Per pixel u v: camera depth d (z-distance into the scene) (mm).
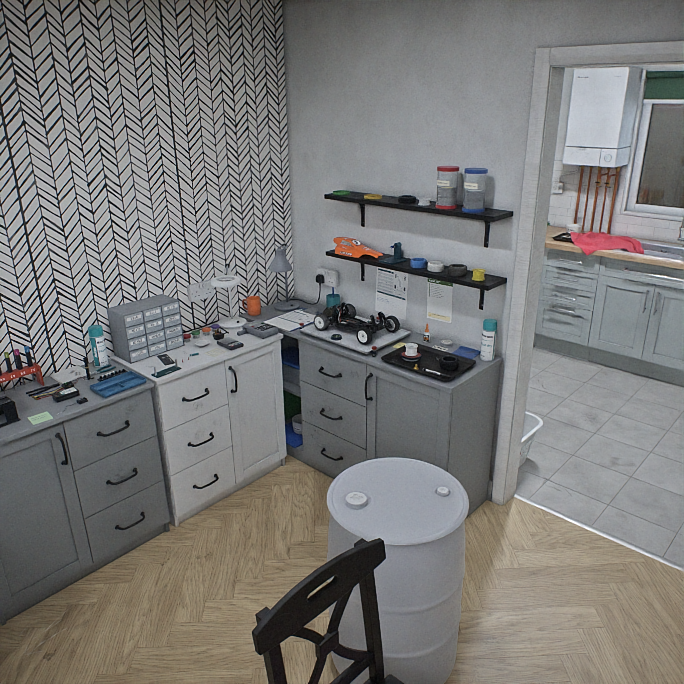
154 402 2770
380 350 2964
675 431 3801
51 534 2504
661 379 4454
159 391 2712
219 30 2949
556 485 3298
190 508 3026
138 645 2364
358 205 3223
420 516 1938
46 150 2505
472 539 2908
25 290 2586
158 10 2701
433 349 2925
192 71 2900
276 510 3131
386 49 2829
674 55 2055
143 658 2308
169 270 3086
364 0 2832
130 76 2685
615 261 4371
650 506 3117
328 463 3322
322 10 3012
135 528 2807
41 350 2703
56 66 2450
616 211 4810
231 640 2383
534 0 2321
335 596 1515
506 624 2437
